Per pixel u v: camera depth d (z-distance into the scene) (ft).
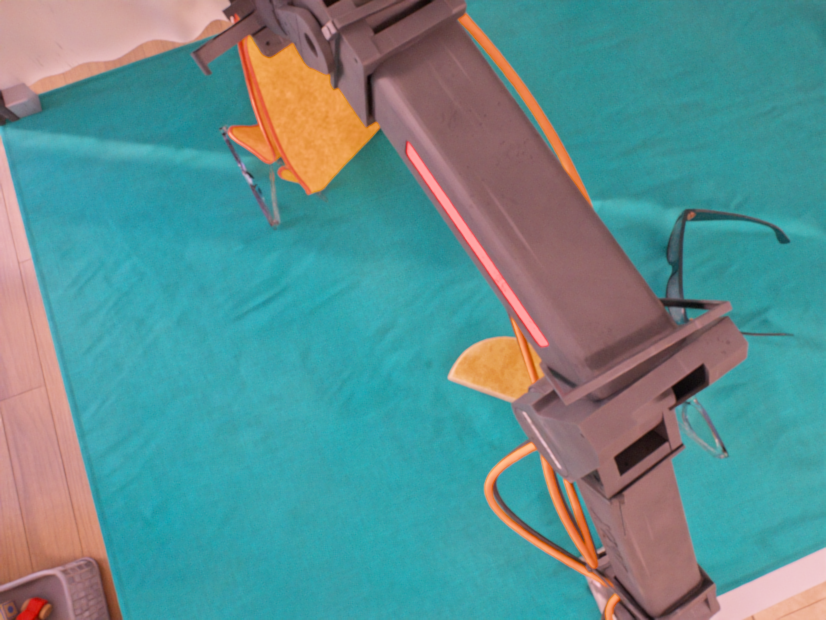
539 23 2.310
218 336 2.010
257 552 1.842
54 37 2.115
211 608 1.803
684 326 0.727
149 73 2.261
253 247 2.088
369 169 2.160
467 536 1.851
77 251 2.086
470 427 1.933
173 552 1.842
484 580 1.820
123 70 2.265
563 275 0.752
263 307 2.034
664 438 0.997
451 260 2.073
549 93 2.234
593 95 2.232
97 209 2.125
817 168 2.155
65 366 1.986
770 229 2.098
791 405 1.947
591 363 0.738
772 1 2.332
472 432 1.929
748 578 1.819
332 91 1.861
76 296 2.046
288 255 2.080
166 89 2.244
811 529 1.853
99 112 2.221
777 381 1.966
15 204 4.911
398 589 1.814
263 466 1.905
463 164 0.765
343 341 2.004
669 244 2.052
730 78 2.248
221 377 1.976
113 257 2.080
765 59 2.268
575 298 0.748
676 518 1.148
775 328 2.010
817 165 2.158
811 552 1.837
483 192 0.761
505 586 1.816
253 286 2.053
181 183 2.149
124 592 1.815
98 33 2.138
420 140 0.779
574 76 2.252
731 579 1.818
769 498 1.876
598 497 1.081
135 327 2.018
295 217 2.115
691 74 2.253
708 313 0.730
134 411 1.949
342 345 2.001
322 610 1.801
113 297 2.045
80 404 1.955
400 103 0.778
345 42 0.767
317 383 1.970
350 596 1.810
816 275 2.056
